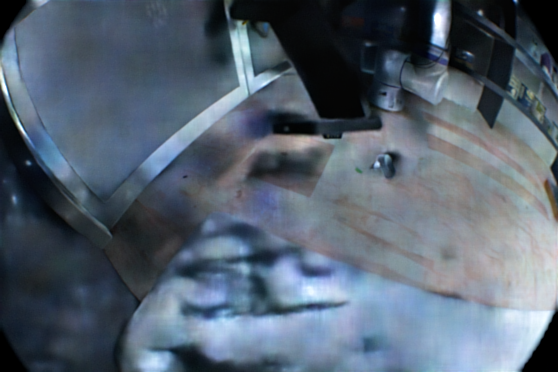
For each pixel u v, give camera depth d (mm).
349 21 882
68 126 279
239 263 165
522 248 225
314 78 191
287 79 1063
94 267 287
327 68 165
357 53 1227
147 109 496
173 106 581
